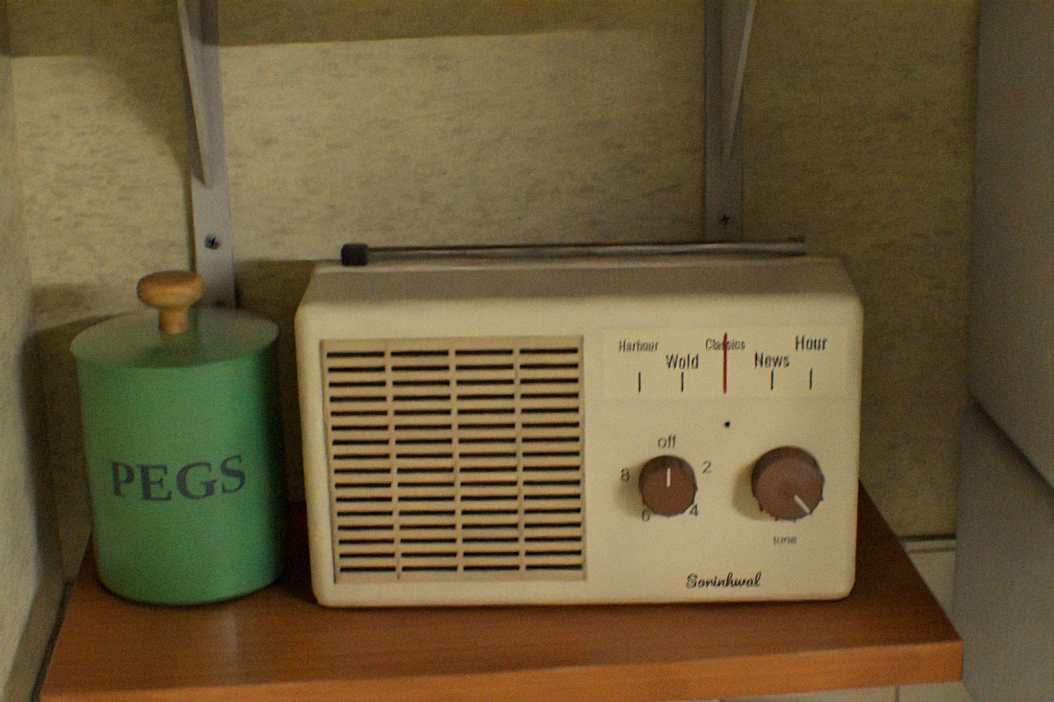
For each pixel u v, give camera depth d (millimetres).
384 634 841
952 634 826
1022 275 880
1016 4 866
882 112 954
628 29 932
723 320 817
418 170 944
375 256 872
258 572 879
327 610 865
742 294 820
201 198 934
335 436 835
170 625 854
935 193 969
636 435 833
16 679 851
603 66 936
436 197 949
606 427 832
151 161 932
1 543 837
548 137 945
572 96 939
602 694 813
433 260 880
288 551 901
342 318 821
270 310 960
